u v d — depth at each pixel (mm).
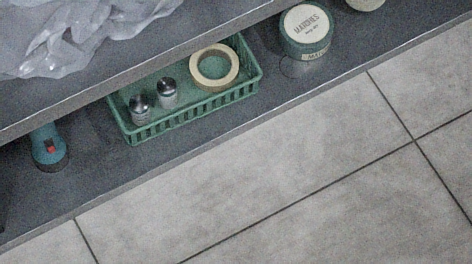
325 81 1932
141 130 1823
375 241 1913
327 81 1932
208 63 1944
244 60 1923
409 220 1930
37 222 1820
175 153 1874
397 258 1901
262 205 1941
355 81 2045
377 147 1989
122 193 1877
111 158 1869
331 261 1898
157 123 1828
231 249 1907
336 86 2041
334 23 1982
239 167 1972
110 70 1522
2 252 1826
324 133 2000
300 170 1969
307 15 1928
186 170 1969
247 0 1570
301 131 2002
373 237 1917
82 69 1522
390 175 1966
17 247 1907
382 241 1914
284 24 1920
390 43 1965
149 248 1907
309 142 1993
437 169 1971
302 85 1929
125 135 1876
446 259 1900
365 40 1967
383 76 2050
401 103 2026
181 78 1931
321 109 2021
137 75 1550
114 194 1863
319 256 1902
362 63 1948
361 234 1919
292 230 1922
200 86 1912
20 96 1505
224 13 1561
